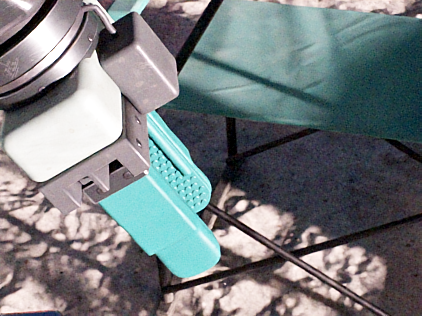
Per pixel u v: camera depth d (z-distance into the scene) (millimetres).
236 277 1914
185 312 1850
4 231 2070
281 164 2168
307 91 1606
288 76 1645
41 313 783
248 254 1960
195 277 1917
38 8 427
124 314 1862
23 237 2051
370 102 1569
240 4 1833
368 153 2174
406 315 1804
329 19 1770
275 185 2115
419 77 1611
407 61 1650
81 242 2025
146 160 445
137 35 450
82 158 441
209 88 1631
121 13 1452
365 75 1630
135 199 475
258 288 1887
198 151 2227
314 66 1662
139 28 456
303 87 1616
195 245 500
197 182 538
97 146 436
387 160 2150
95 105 426
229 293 1882
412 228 1980
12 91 438
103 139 434
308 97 1592
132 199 475
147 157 448
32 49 422
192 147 2240
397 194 2062
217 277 1752
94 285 1927
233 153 2129
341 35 1728
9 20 413
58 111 425
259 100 1595
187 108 1596
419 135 1491
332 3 2681
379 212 2024
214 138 2259
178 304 1867
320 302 1846
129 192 472
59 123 427
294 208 2054
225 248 1975
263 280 1902
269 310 1841
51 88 436
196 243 500
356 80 1621
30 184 2183
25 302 1906
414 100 1563
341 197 2069
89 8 447
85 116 426
